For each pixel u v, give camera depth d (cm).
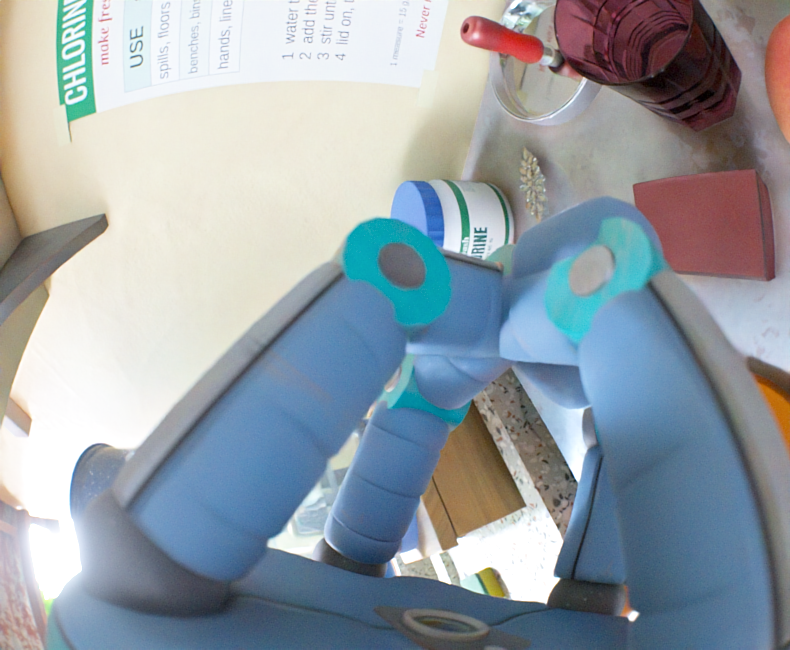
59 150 18.1
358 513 5.4
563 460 32.0
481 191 31.1
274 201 34.3
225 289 40.0
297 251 40.2
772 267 9.1
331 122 30.1
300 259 41.2
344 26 22.6
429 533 32.3
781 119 5.2
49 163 18.1
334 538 5.4
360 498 5.6
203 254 35.3
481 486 35.4
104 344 37.0
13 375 18.0
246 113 26.1
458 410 6.3
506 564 38.3
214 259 36.4
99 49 13.7
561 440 28.5
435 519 31.9
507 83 26.9
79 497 23.4
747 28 5.4
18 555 46.1
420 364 6.0
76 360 36.2
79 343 34.6
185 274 36.0
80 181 21.8
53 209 21.6
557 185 25.3
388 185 37.9
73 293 29.5
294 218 36.8
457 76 29.9
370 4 21.4
